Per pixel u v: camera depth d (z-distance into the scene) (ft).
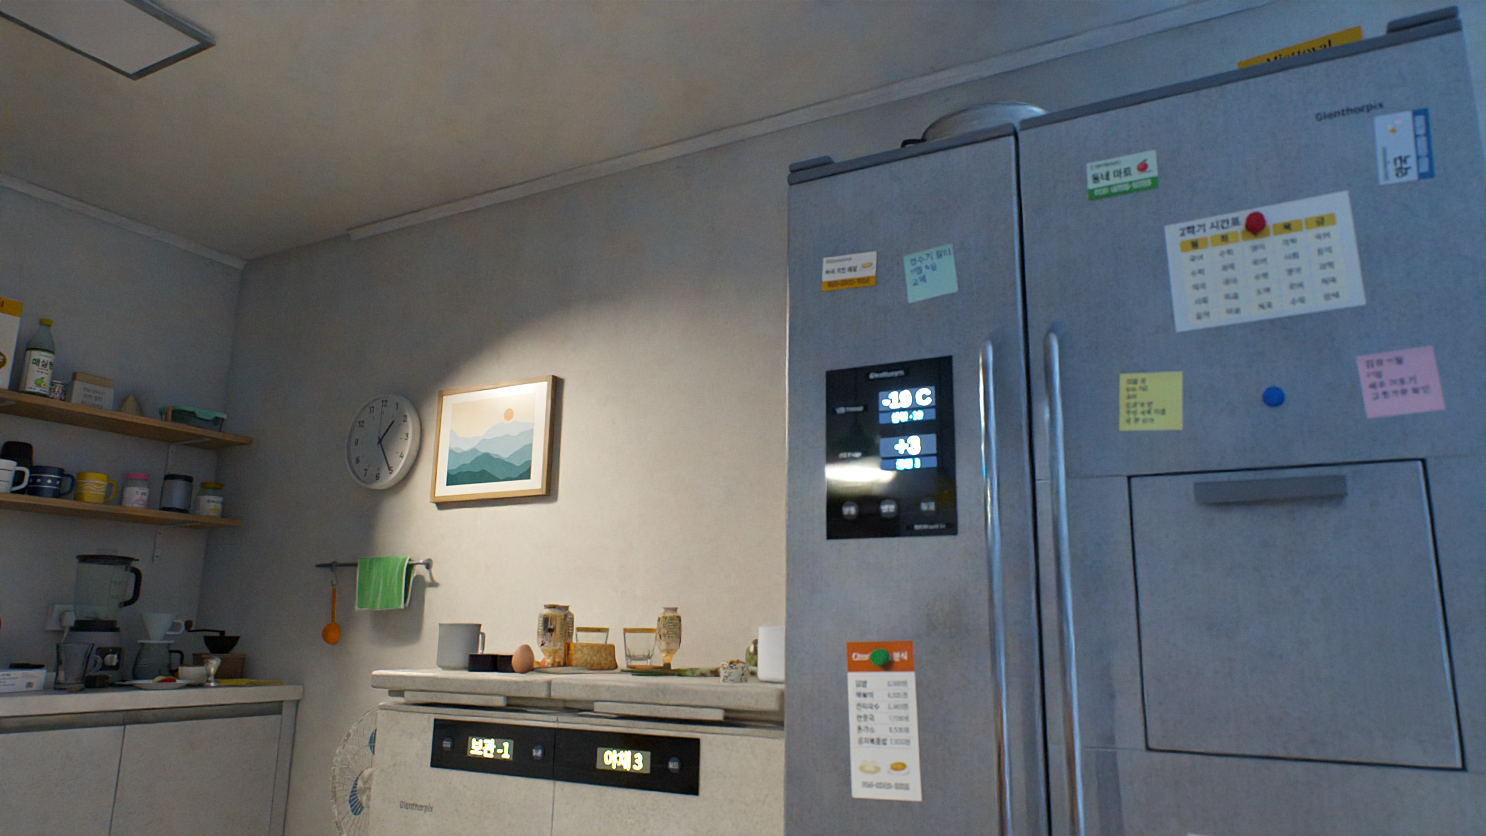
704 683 5.387
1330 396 3.839
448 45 7.410
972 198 4.737
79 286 10.220
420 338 10.085
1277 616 3.774
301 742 9.787
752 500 7.824
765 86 7.899
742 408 8.036
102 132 8.801
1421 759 3.476
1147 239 4.297
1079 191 4.487
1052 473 4.114
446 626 6.622
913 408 4.669
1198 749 3.818
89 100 8.267
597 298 9.026
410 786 6.177
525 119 8.466
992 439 4.269
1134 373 4.212
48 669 9.608
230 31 7.277
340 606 9.893
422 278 10.249
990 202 4.688
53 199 10.046
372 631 9.605
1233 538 3.899
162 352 10.925
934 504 4.513
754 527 7.768
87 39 7.271
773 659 5.531
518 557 8.886
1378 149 3.921
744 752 5.113
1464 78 3.827
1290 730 3.682
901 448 4.657
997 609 4.116
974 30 7.129
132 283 10.703
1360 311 3.846
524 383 9.160
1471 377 3.629
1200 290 4.148
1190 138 4.291
